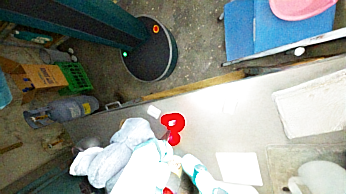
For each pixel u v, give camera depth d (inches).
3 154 42.70
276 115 10.20
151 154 2.87
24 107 48.90
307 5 16.13
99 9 19.28
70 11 17.66
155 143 3.46
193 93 12.06
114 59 52.50
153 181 2.32
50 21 17.83
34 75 44.49
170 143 10.54
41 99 53.60
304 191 11.36
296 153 10.54
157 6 39.66
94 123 19.57
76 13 18.30
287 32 17.61
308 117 8.67
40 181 40.83
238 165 12.62
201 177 4.48
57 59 56.08
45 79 46.87
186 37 39.50
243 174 12.76
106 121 18.39
